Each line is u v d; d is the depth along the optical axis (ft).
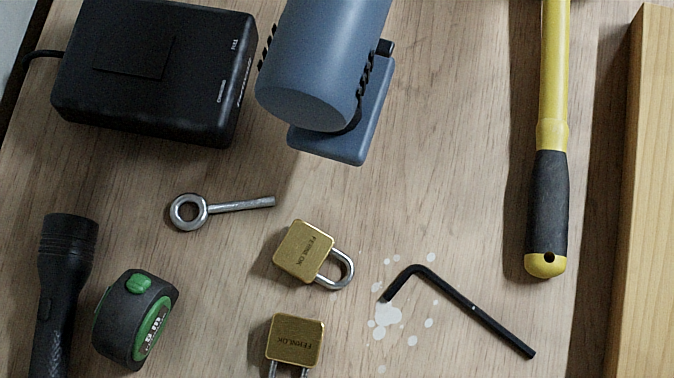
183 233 2.201
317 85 1.459
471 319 2.133
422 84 2.333
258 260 2.179
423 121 2.299
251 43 2.245
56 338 2.013
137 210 2.220
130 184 2.242
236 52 2.190
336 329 2.125
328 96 1.469
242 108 2.310
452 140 2.282
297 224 2.139
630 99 2.274
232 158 2.265
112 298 1.924
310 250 2.129
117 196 2.232
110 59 2.177
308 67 1.464
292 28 1.504
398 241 2.196
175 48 2.193
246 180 2.246
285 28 1.515
